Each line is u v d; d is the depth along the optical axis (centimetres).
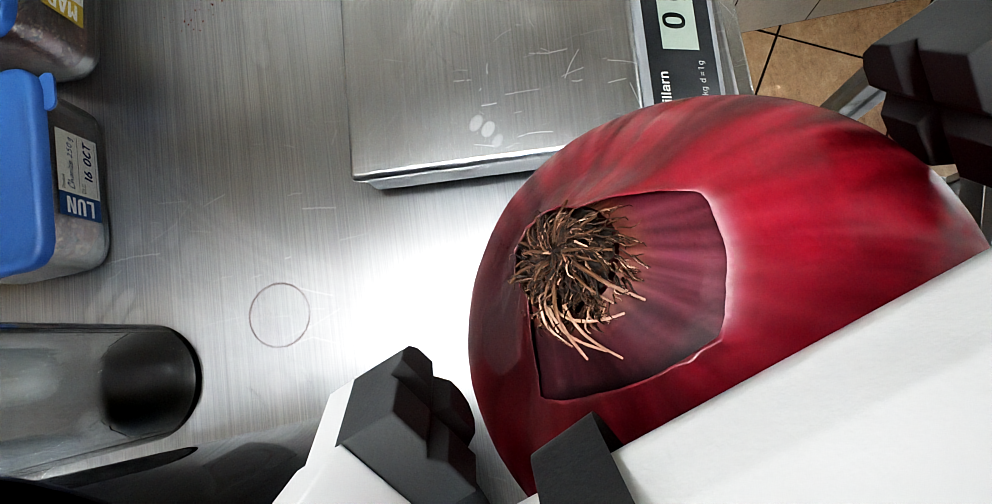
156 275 48.7
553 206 6.2
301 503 6.4
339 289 46.2
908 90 6.5
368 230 46.4
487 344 7.5
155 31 51.6
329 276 46.4
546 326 5.9
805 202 5.8
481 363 7.8
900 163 6.4
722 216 5.8
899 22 129.7
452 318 44.6
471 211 45.4
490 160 39.0
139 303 48.6
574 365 6.1
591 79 38.5
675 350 5.7
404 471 7.3
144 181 49.9
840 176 6.0
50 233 42.8
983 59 5.3
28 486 16.3
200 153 49.5
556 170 7.7
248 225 48.0
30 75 44.2
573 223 5.8
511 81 39.3
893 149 6.6
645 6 40.5
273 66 49.5
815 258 5.5
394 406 7.0
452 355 44.2
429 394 8.0
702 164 6.3
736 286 5.5
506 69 39.4
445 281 45.0
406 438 7.0
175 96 50.5
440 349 44.4
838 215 5.7
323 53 49.0
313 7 49.6
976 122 5.9
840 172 6.0
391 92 40.4
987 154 5.9
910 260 5.6
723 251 5.7
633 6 40.3
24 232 42.6
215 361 47.0
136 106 51.0
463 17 40.4
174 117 50.3
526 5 39.8
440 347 44.4
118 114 51.1
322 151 47.9
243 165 48.8
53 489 16.2
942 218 6.0
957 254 5.8
